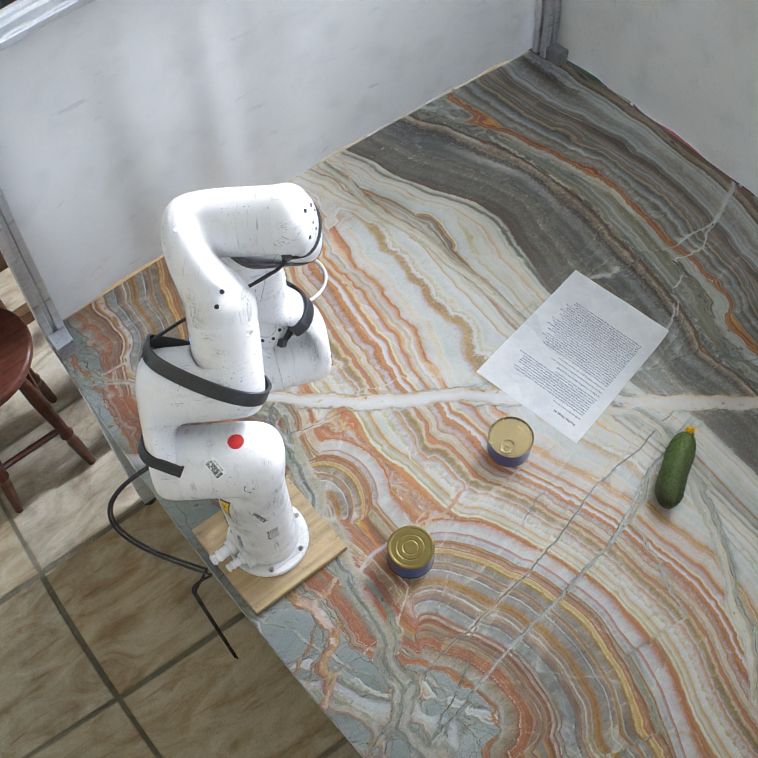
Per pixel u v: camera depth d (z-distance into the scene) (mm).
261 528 1226
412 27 1696
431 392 1522
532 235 1699
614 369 1538
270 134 1661
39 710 1912
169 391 1057
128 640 2011
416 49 1753
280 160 1730
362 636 1305
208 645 2007
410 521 1401
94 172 1438
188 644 2007
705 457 1444
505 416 1495
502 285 1637
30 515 2182
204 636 2018
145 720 1909
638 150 1824
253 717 1916
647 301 1614
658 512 1396
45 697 1930
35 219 1409
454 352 1563
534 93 1920
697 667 1258
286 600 1337
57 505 2197
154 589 2079
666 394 1510
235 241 1044
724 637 1280
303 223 1043
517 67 1970
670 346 1561
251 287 1207
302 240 1054
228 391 1060
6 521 2172
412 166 1800
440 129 1858
